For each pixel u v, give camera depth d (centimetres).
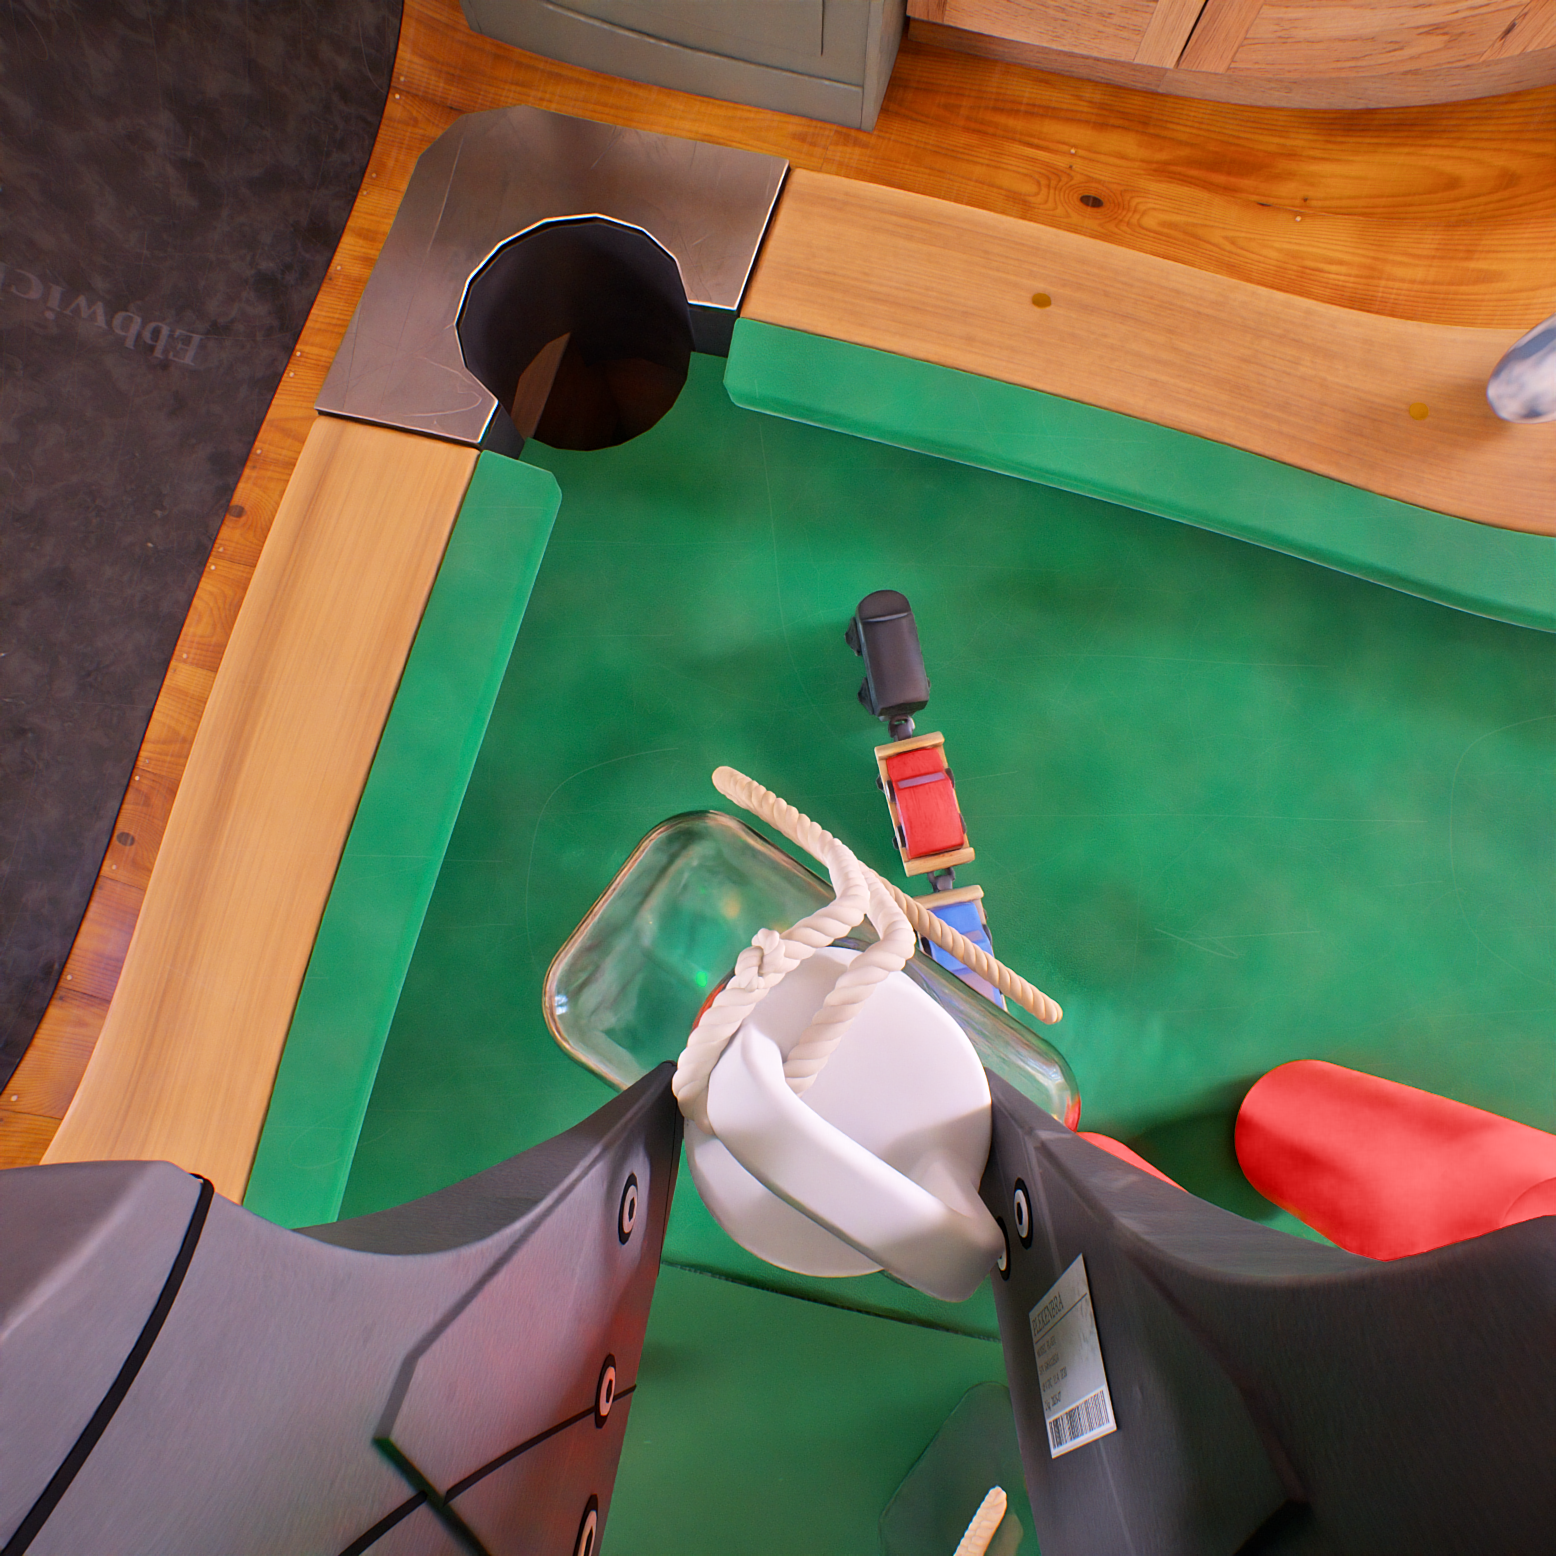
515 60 139.5
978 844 43.8
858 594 45.5
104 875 124.2
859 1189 9.3
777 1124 9.4
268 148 137.7
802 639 45.2
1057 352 42.7
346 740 40.9
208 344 133.9
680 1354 40.7
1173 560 45.4
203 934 39.9
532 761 44.7
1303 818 43.7
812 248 43.6
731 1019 11.3
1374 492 41.8
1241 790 43.9
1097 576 45.4
